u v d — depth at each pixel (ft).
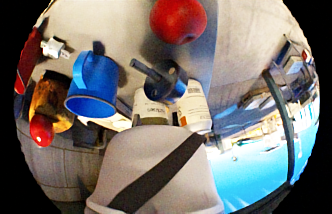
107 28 0.390
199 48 0.575
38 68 0.393
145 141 0.190
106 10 0.311
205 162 0.186
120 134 0.223
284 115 4.003
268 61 4.586
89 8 0.272
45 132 0.332
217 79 5.963
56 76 0.535
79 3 0.226
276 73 5.716
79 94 0.370
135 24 0.407
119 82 0.756
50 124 0.390
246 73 5.620
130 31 0.434
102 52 0.502
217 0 0.316
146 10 0.355
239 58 4.474
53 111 0.430
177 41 0.332
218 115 13.063
